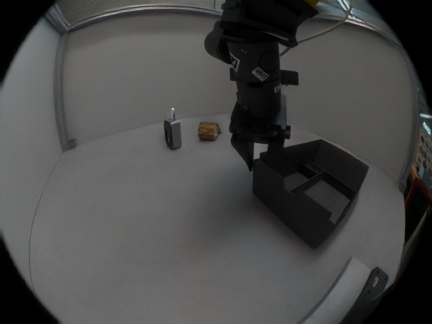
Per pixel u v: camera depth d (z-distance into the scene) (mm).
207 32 621
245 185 318
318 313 65
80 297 73
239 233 216
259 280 145
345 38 283
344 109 460
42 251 96
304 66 555
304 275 136
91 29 317
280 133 188
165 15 473
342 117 482
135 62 538
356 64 312
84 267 125
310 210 170
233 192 300
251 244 197
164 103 701
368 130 376
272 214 246
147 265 161
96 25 320
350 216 206
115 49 454
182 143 503
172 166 382
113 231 202
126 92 582
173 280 147
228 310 110
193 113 801
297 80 222
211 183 325
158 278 146
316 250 167
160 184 319
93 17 264
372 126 352
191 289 137
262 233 213
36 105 209
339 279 97
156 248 188
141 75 583
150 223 228
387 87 209
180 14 503
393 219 137
